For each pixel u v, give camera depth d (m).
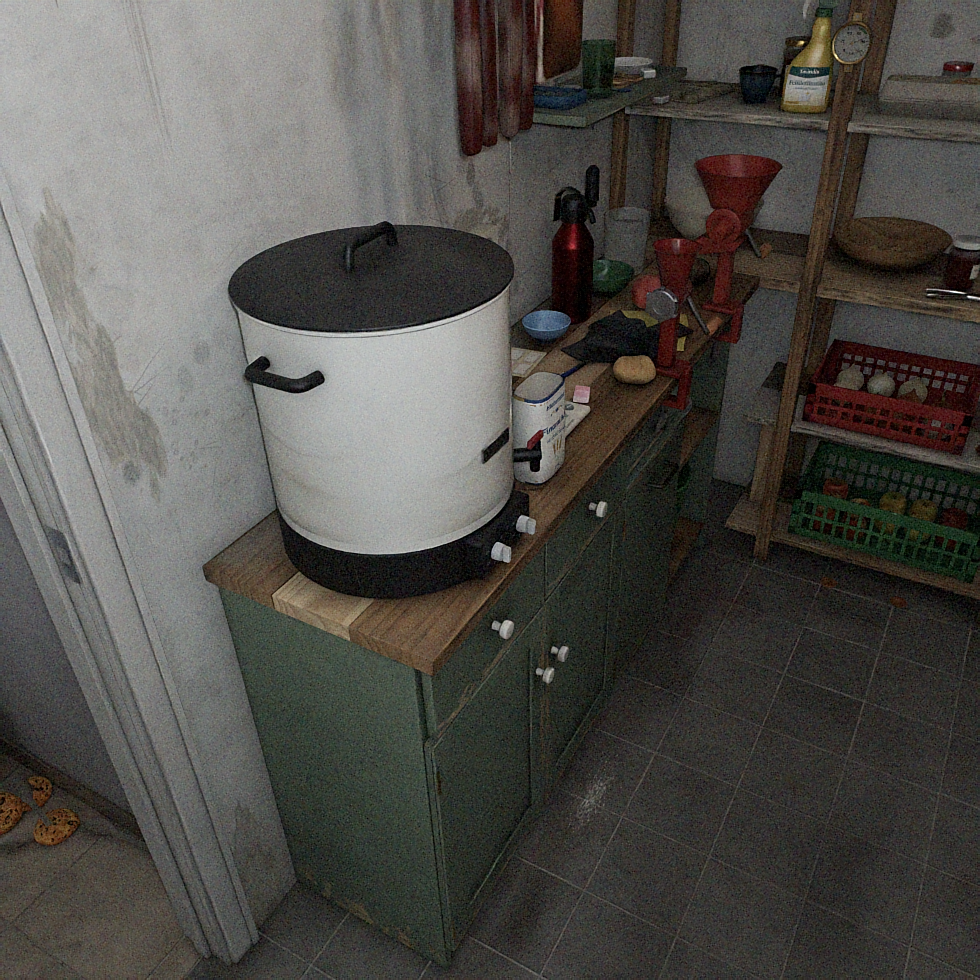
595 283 2.117
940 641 2.389
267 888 1.782
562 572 1.621
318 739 1.495
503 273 1.158
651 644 2.416
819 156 2.380
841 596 2.549
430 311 1.062
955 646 2.371
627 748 2.131
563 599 1.667
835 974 1.681
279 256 1.210
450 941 1.641
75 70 0.982
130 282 1.118
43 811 2.041
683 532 2.661
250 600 1.375
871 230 2.367
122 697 1.312
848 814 1.963
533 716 1.695
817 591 2.573
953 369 2.443
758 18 2.288
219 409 1.312
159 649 1.310
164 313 1.177
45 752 2.034
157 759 1.390
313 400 1.110
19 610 1.670
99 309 1.089
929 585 2.575
